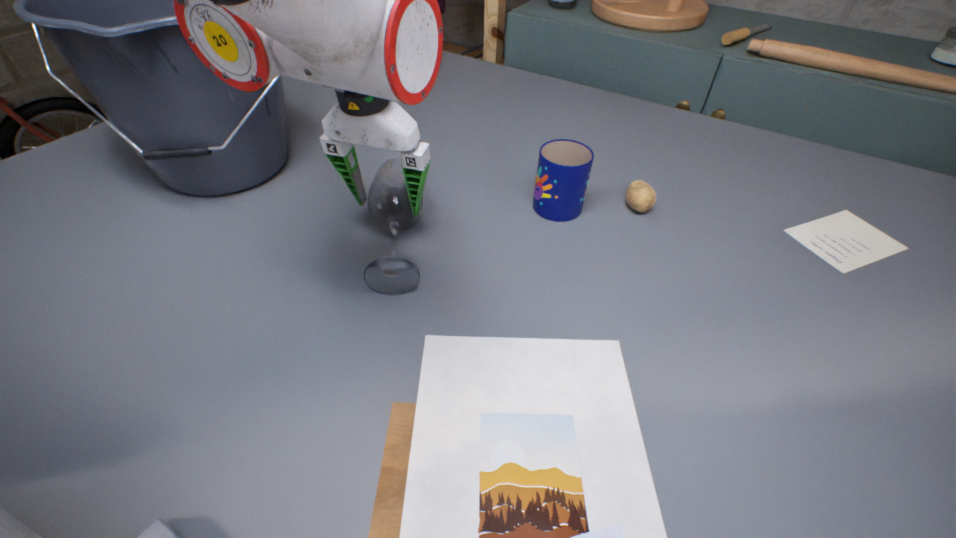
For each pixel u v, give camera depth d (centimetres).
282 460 44.0
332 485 42.5
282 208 72.5
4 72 179.3
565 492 42.4
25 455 43.7
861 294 62.2
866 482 44.0
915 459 45.7
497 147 88.1
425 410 47.8
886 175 84.5
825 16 121.8
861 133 96.8
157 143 64.2
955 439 47.4
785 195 78.9
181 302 58.0
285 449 44.8
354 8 26.9
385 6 29.5
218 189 72.4
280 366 51.6
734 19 122.6
